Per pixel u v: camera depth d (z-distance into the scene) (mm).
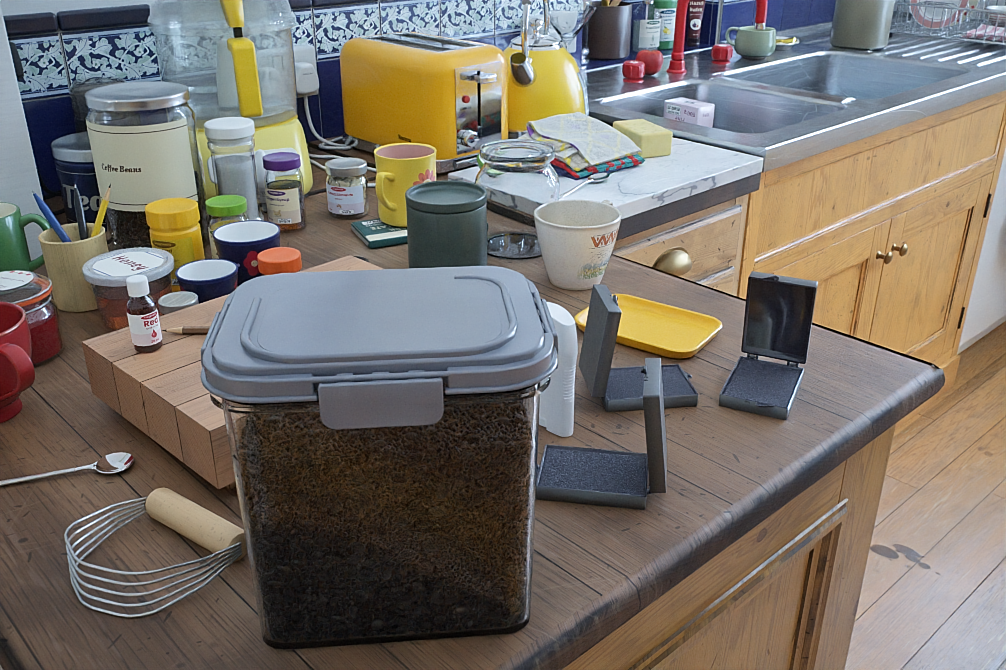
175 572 697
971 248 2500
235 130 1242
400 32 1743
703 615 835
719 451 843
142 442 857
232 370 531
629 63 2135
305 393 530
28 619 653
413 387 530
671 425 883
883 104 1939
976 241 2508
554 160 1522
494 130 1636
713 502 774
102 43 1498
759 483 799
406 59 1561
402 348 547
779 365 967
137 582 687
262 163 1394
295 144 1476
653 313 1100
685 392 916
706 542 739
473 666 614
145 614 654
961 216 2406
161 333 888
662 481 750
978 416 2575
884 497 2239
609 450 821
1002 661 1773
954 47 2595
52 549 721
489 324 576
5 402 877
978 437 2478
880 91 2469
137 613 658
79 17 1456
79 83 1493
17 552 718
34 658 621
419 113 1568
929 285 2408
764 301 955
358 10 1793
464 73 1548
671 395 911
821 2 2882
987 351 2926
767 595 950
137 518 755
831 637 1101
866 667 1759
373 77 1629
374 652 625
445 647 629
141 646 630
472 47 1595
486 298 612
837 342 1040
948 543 2085
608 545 725
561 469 797
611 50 2372
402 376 531
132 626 647
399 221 1331
